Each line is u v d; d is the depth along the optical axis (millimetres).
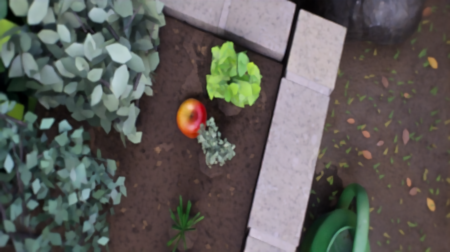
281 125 1099
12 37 863
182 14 1132
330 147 1525
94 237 1002
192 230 1061
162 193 1092
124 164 1096
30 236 743
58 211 674
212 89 1018
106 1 869
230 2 1135
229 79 1020
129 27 961
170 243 974
